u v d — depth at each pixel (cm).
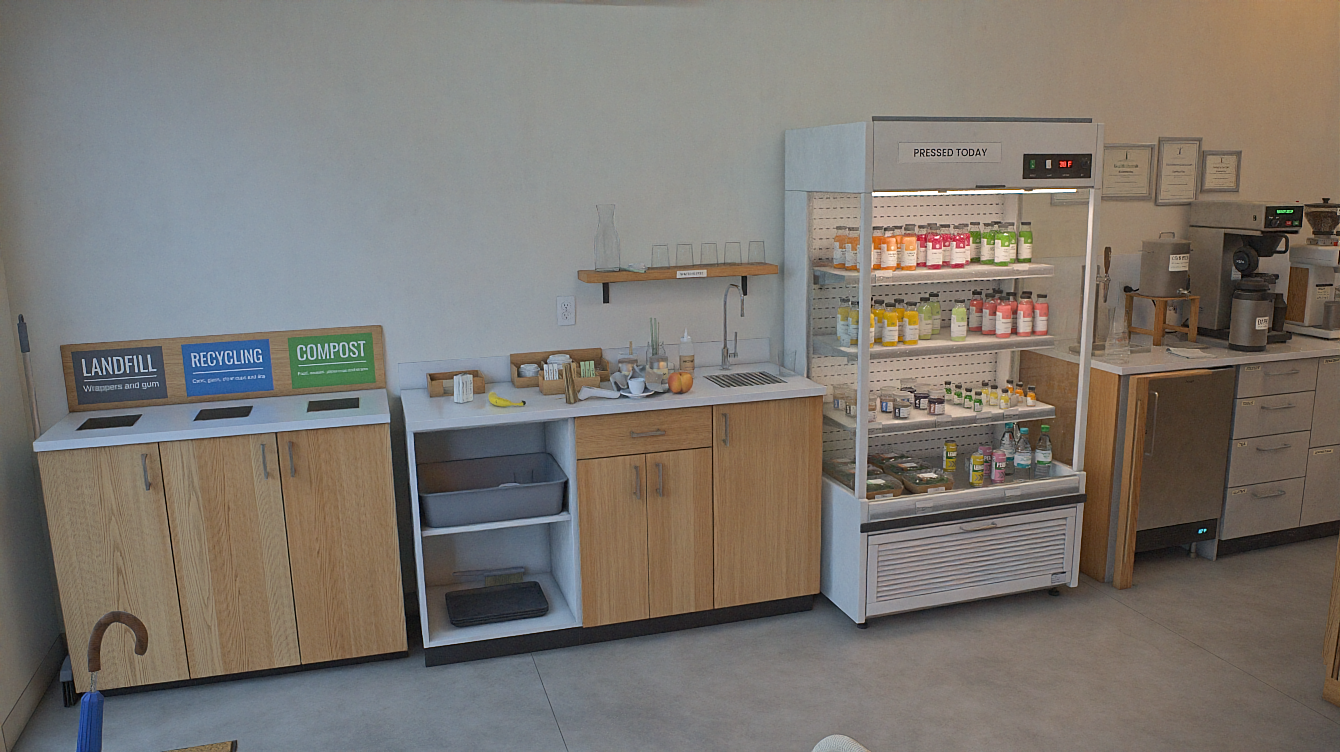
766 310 415.8
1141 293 446.8
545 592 388.6
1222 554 437.9
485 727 314.9
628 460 353.9
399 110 360.1
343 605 344.7
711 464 363.4
